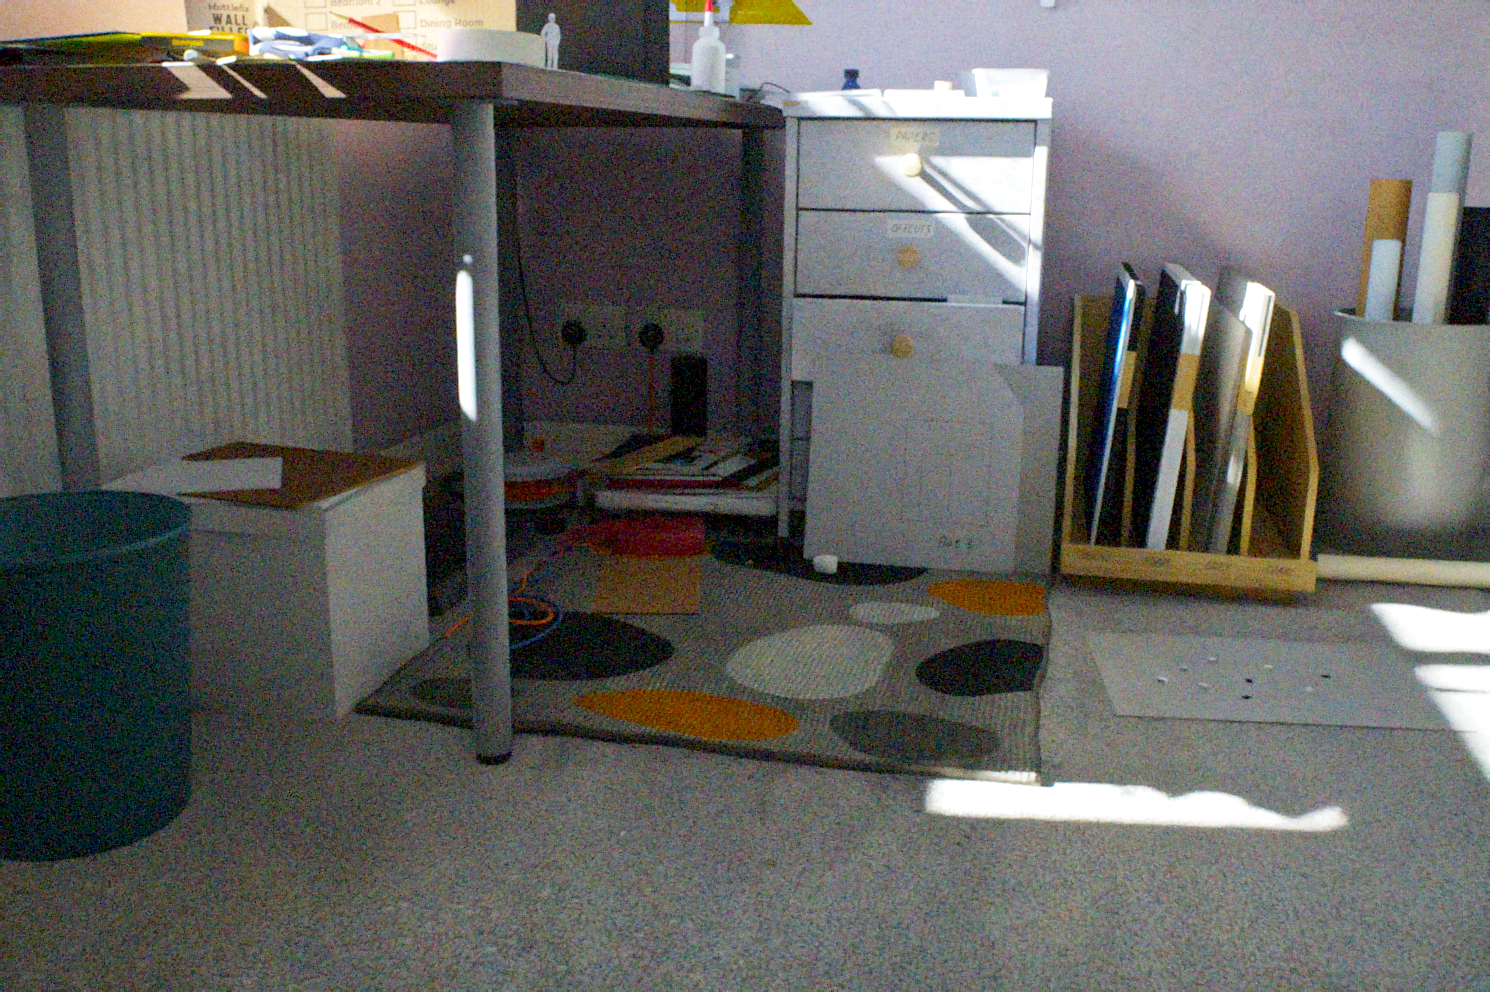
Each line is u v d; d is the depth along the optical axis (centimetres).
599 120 213.3
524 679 172.0
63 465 152.4
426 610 183.1
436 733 157.4
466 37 134.6
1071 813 139.9
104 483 170.3
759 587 209.9
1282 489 228.3
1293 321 230.1
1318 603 207.2
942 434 217.9
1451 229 218.4
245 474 166.3
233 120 191.3
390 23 161.4
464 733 157.5
